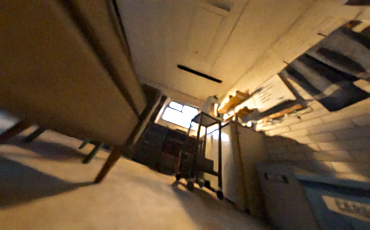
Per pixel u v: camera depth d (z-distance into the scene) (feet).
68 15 0.466
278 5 4.069
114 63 0.753
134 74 1.043
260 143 3.566
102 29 0.596
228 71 7.130
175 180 3.127
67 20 0.441
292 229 1.670
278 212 1.913
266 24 4.619
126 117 1.133
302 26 3.845
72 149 2.298
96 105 0.704
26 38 0.348
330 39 2.506
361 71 1.887
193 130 8.146
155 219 0.824
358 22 2.426
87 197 0.793
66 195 0.731
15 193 0.594
